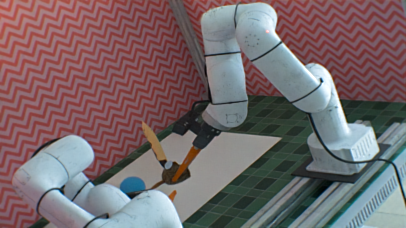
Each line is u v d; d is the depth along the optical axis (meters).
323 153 1.757
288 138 2.106
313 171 1.810
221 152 2.152
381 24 1.980
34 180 1.348
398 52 2.001
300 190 1.777
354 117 2.100
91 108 2.219
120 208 1.488
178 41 2.448
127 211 1.342
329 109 1.717
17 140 2.047
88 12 2.184
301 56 2.229
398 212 2.876
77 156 1.417
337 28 2.081
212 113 1.769
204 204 1.914
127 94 2.312
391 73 2.058
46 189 1.338
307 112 1.714
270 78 1.594
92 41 2.202
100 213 1.484
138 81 2.340
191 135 2.321
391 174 1.779
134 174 2.193
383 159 1.739
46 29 2.086
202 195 1.958
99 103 2.238
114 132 2.287
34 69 2.069
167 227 1.378
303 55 2.222
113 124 2.282
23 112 2.054
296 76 1.576
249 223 1.697
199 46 2.476
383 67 2.063
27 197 1.354
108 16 2.237
